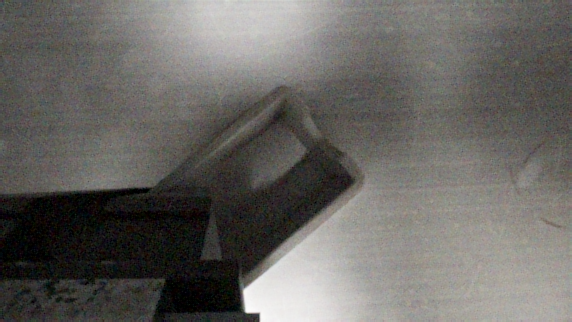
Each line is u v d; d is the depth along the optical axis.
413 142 0.198
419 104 0.200
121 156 0.192
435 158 0.198
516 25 0.204
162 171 0.193
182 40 0.198
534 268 0.196
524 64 0.203
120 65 0.196
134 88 0.195
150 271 0.058
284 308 0.190
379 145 0.197
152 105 0.195
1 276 0.057
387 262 0.194
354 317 0.191
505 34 0.204
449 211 0.196
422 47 0.202
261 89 0.197
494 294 0.194
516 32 0.204
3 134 0.191
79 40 0.196
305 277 0.192
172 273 0.058
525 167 0.199
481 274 0.195
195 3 0.199
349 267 0.193
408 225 0.195
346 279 0.192
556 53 0.204
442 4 0.204
